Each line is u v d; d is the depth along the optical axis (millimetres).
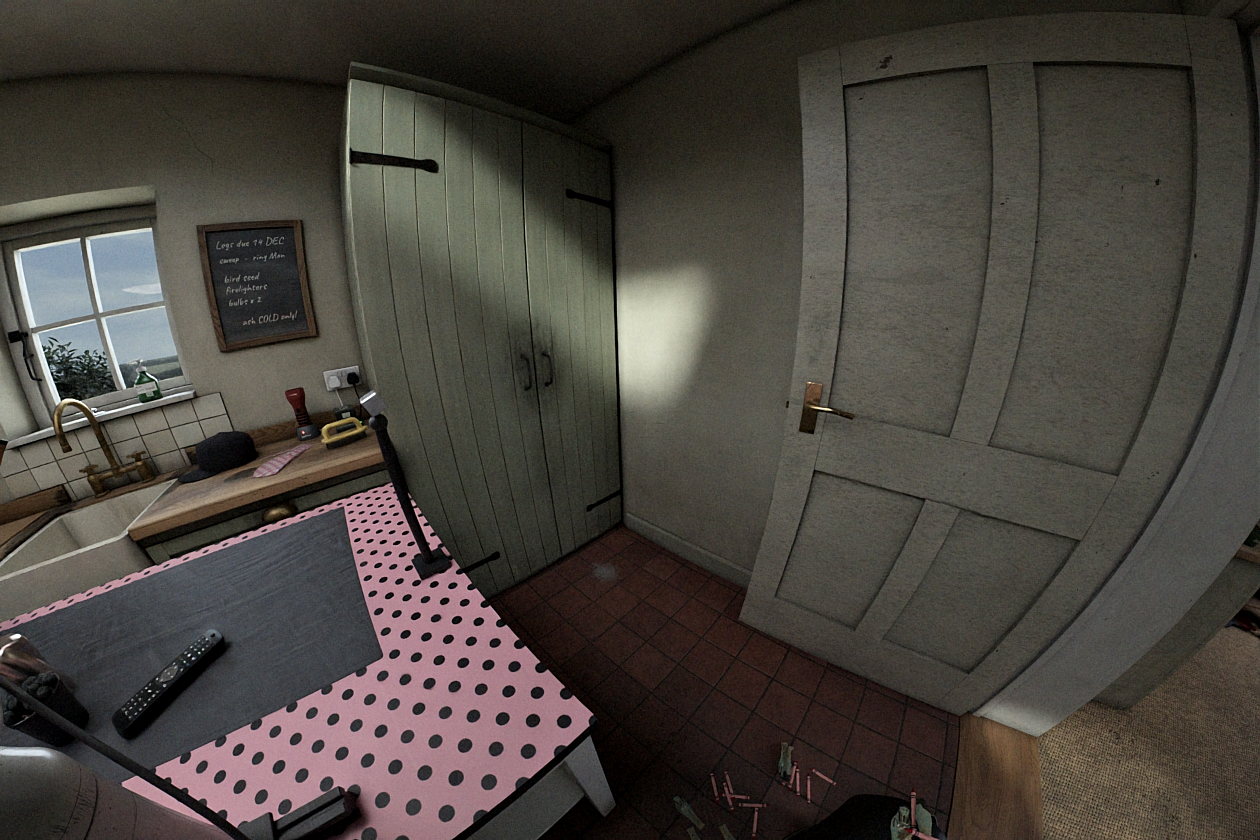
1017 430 474
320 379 1013
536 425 1265
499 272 982
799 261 848
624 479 1758
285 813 127
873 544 769
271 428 897
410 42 584
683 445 1400
